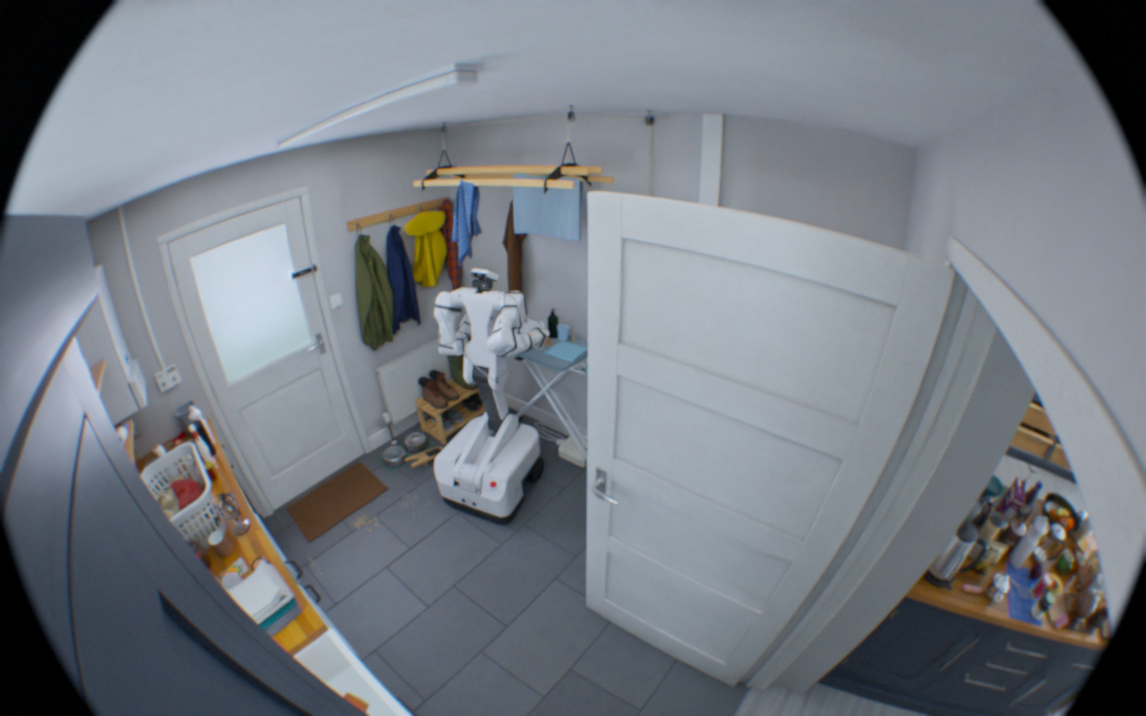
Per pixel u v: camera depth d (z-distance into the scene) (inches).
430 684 64.70
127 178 25.57
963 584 40.43
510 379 140.48
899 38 10.40
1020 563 37.82
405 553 92.88
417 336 129.00
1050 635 26.03
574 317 112.99
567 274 108.26
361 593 81.44
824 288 32.30
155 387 64.54
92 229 41.87
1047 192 8.70
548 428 136.40
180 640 5.32
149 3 3.54
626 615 73.90
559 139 91.90
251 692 7.11
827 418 36.02
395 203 107.26
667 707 61.54
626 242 43.04
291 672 11.99
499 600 83.49
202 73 10.85
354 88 27.25
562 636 76.22
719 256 36.89
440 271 123.33
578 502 109.28
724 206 77.42
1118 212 3.95
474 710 60.88
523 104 62.54
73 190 15.65
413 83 28.23
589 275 47.13
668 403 48.29
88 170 13.88
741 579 52.01
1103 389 5.00
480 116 82.82
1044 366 8.39
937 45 9.25
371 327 109.06
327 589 80.79
